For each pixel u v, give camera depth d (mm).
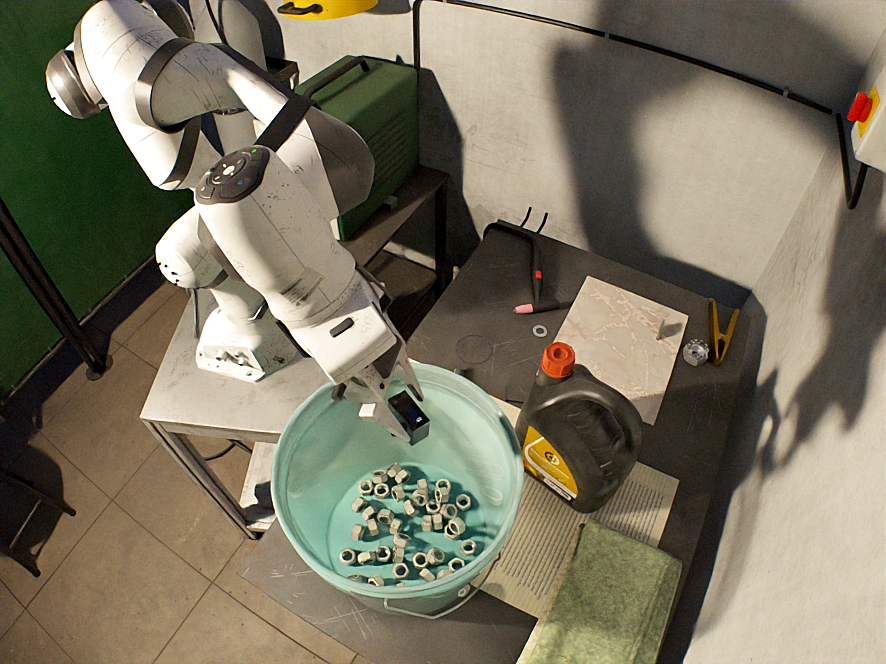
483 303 1194
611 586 784
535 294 1185
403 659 748
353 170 499
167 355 1126
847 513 492
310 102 514
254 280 431
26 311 1637
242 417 1034
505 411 1024
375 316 450
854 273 732
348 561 822
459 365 1091
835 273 823
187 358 1122
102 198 1772
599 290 1215
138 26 504
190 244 796
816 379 751
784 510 669
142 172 1891
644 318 1164
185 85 516
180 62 504
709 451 963
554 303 1164
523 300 1200
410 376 613
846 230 827
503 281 1236
